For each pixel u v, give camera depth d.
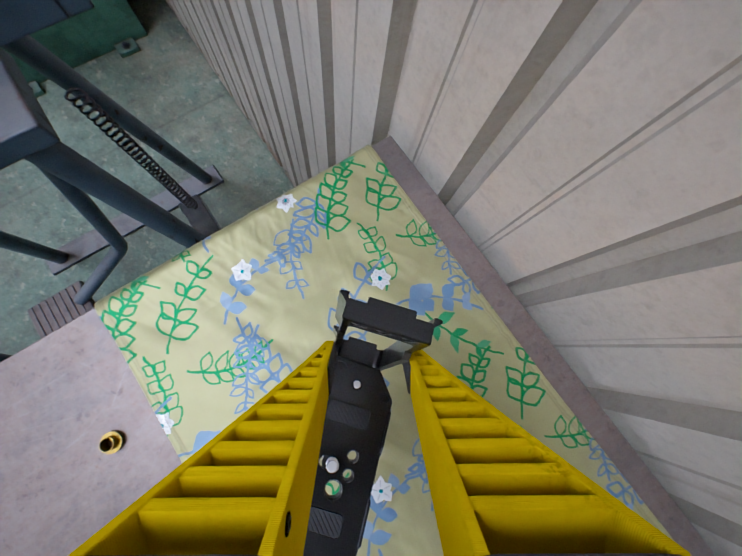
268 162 1.248
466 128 0.268
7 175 1.175
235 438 0.091
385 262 0.305
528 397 0.287
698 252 0.182
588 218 0.217
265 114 0.966
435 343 0.292
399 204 0.319
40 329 0.912
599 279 0.251
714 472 0.247
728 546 0.281
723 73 0.129
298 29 0.434
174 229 0.596
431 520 0.261
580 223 0.225
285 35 0.504
